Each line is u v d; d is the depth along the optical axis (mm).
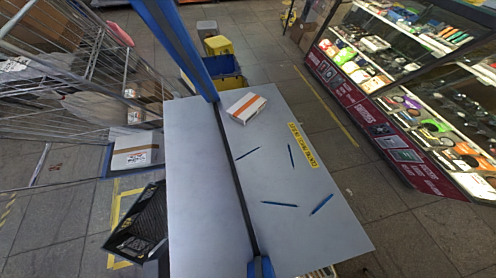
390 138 1007
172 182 356
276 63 1742
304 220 317
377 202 978
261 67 1701
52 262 813
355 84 1130
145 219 920
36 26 427
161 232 886
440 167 796
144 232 880
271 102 491
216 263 280
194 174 367
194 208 328
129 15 2361
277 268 277
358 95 1136
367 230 897
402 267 811
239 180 360
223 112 468
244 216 332
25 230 887
